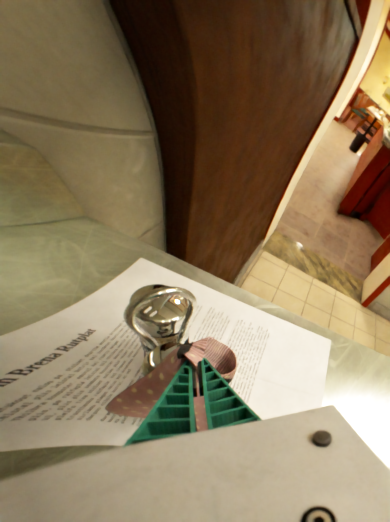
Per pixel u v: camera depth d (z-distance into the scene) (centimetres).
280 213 139.5
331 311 158.9
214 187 36.9
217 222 48.3
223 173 37.1
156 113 23.4
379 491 5.6
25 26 17.0
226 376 13.1
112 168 22.4
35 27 17.2
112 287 19.2
